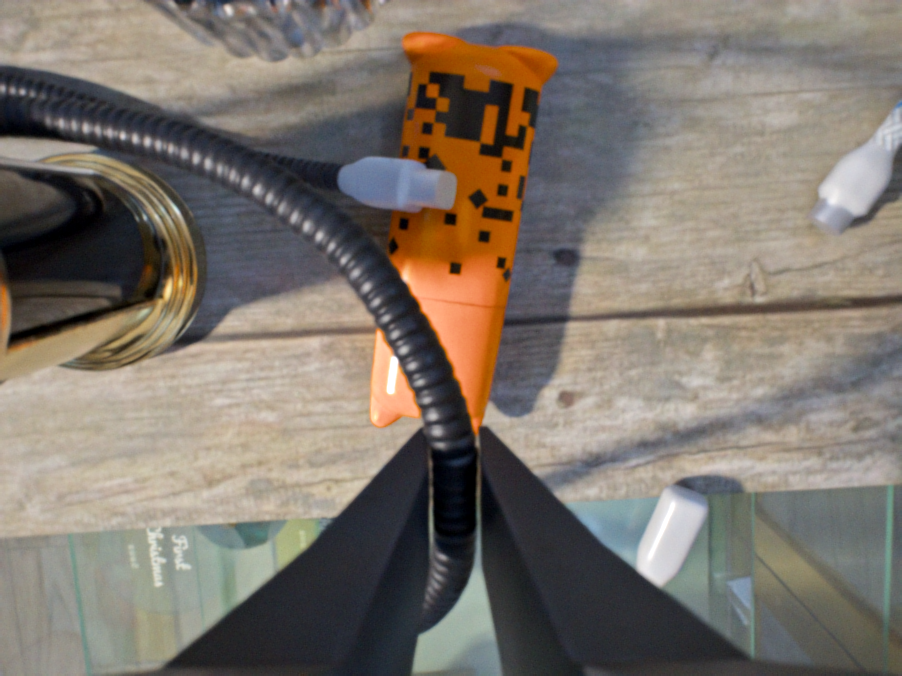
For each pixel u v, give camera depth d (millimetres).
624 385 227
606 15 210
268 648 72
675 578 888
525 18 210
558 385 226
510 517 95
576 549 88
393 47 210
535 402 227
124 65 210
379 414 212
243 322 222
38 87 203
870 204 209
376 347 208
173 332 212
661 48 211
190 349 223
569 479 231
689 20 210
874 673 57
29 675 1287
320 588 81
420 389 111
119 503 230
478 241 197
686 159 216
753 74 213
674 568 226
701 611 895
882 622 597
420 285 199
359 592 80
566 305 223
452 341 201
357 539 91
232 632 75
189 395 225
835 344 226
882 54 213
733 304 223
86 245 162
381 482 105
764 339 225
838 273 223
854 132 216
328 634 74
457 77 190
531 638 85
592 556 86
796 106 215
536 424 228
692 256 221
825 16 211
